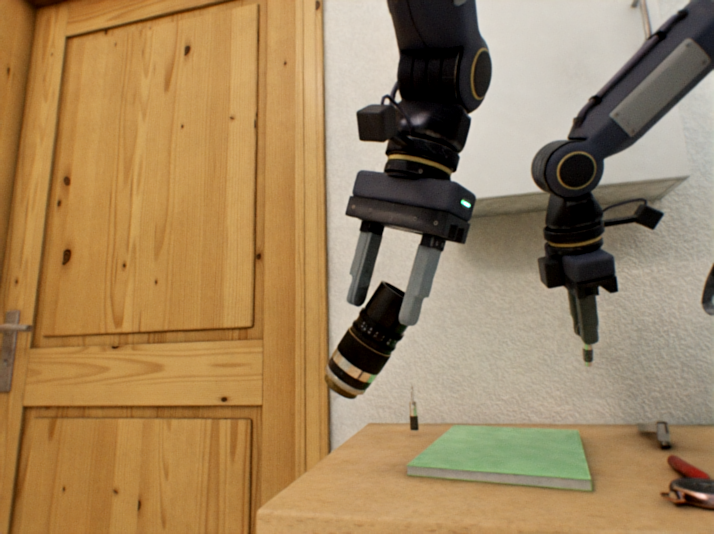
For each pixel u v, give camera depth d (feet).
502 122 2.234
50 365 3.463
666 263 2.241
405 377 2.446
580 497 1.169
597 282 1.636
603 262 1.612
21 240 3.774
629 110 1.518
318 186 2.732
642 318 2.221
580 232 1.656
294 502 1.208
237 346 3.115
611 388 2.196
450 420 2.348
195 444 3.062
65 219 3.714
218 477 2.978
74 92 3.963
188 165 3.517
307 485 1.355
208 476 2.996
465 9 1.101
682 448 1.640
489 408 2.313
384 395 2.454
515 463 1.400
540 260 1.820
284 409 2.947
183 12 3.867
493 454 1.523
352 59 2.909
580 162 1.565
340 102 2.870
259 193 3.345
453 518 1.059
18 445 3.401
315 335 2.567
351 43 2.934
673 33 1.482
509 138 2.209
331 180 2.781
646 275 2.253
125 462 3.163
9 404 3.485
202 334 3.237
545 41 2.259
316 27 2.957
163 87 3.728
